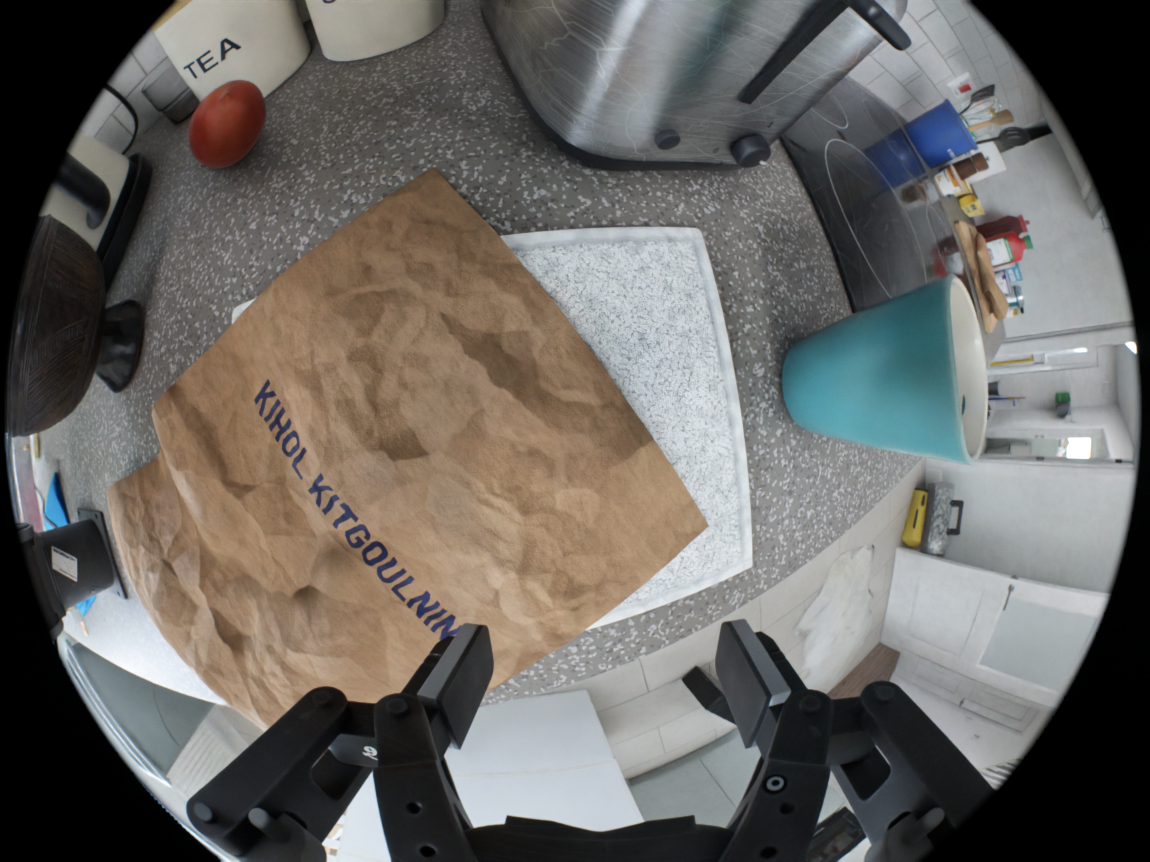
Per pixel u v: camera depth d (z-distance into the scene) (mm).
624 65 90
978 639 682
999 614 588
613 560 155
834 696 1462
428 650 135
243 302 124
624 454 158
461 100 150
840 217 206
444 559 139
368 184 140
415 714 50
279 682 92
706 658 1193
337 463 125
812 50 65
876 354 112
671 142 134
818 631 1318
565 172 162
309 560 124
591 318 159
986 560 1013
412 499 139
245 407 120
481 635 88
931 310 82
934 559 1197
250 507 118
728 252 182
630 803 514
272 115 119
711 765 1027
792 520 189
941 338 77
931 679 1224
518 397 150
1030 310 342
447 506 141
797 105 107
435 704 57
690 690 1070
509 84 156
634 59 86
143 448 100
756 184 192
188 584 90
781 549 187
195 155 74
